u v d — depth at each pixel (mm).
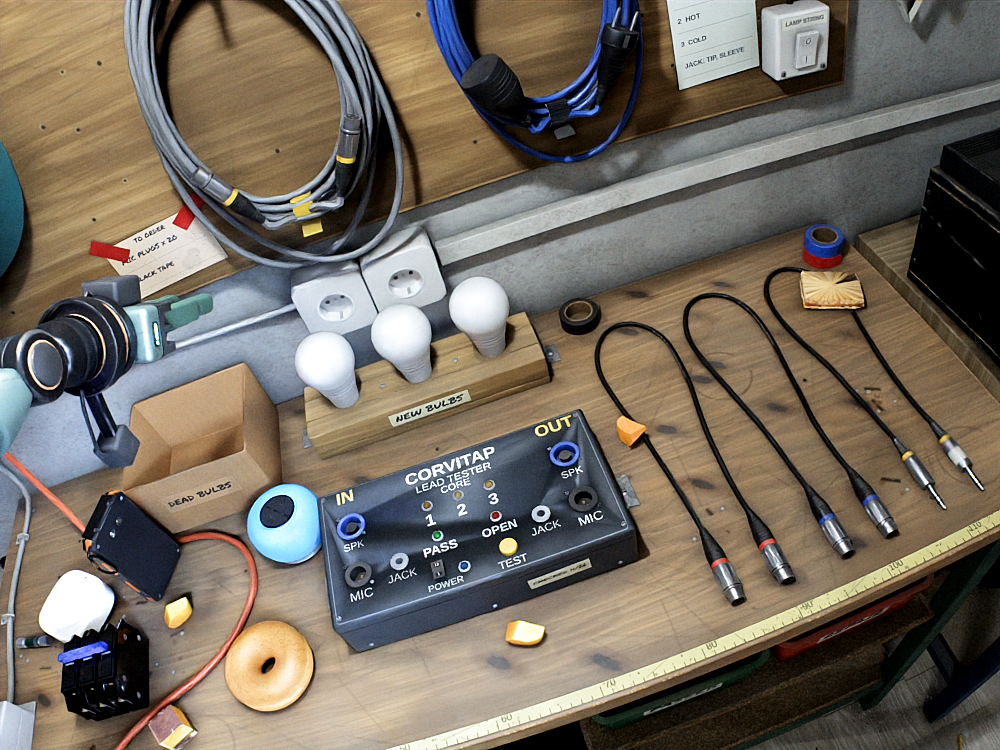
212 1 564
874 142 888
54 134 601
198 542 819
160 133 588
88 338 423
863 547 640
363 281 800
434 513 700
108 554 691
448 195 777
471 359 860
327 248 805
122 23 552
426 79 675
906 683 1261
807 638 827
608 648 637
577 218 844
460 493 705
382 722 631
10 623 781
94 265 713
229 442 914
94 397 452
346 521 718
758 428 760
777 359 816
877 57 790
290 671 643
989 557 737
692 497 723
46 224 662
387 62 652
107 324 433
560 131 699
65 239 681
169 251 728
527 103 673
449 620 677
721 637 618
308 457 873
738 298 895
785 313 861
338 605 652
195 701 678
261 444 824
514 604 687
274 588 755
